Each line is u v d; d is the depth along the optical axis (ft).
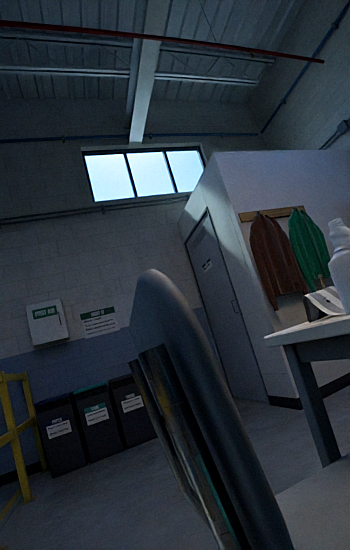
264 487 0.511
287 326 8.529
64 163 12.575
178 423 0.578
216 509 0.558
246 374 10.610
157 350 0.601
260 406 9.662
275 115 15.668
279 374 8.590
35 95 12.772
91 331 11.259
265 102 16.122
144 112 12.232
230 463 0.559
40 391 10.147
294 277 8.623
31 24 7.467
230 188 9.085
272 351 8.669
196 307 13.027
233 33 12.873
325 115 12.836
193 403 0.641
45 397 10.154
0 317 10.283
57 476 8.419
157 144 14.563
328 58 11.975
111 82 13.424
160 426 1.579
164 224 13.507
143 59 9.901
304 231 9.200
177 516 4.583
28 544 4.942
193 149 15.642
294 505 1.662
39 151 12.314
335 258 1.796
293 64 13.714
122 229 12.750
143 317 0.841
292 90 14.177
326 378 8.546
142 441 9.496
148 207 13.444
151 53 9.777
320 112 13.034
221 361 12.449
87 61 11.957
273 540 0.506
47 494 7.190
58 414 8.860
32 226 11.461
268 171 9.826
